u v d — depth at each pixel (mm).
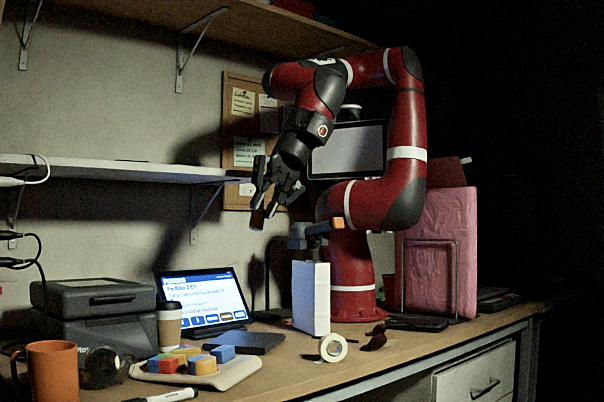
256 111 1593
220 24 1369
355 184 1350
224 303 1291
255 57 1604
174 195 1396
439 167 1385
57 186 1167
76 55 1198
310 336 1217
